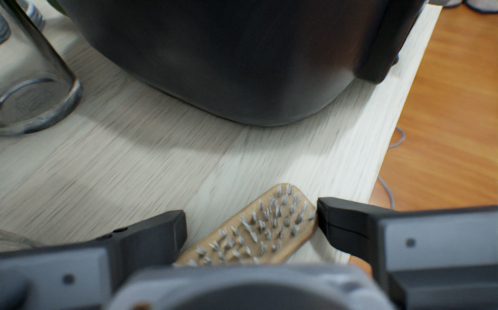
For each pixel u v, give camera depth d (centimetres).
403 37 15.3
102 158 18.6
